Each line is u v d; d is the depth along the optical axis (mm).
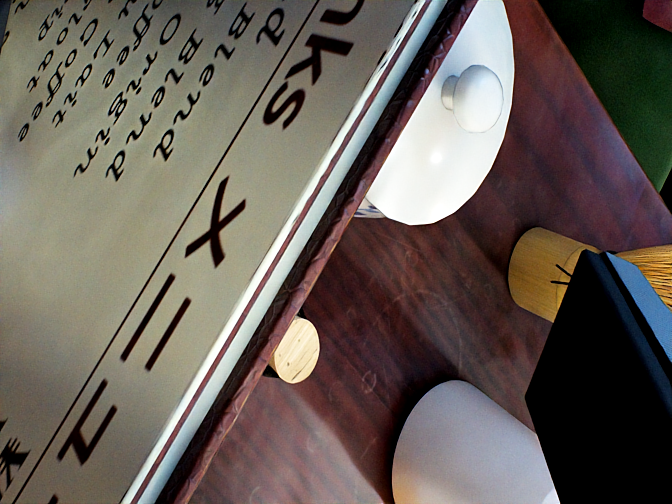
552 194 503
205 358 140
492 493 428
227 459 432
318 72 155
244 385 144
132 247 167
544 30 483
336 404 456
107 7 223
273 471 445
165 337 148
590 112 507
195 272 151
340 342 452
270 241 143
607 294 86
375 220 451
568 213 510
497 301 496
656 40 838
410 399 478
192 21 192
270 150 154
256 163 155
